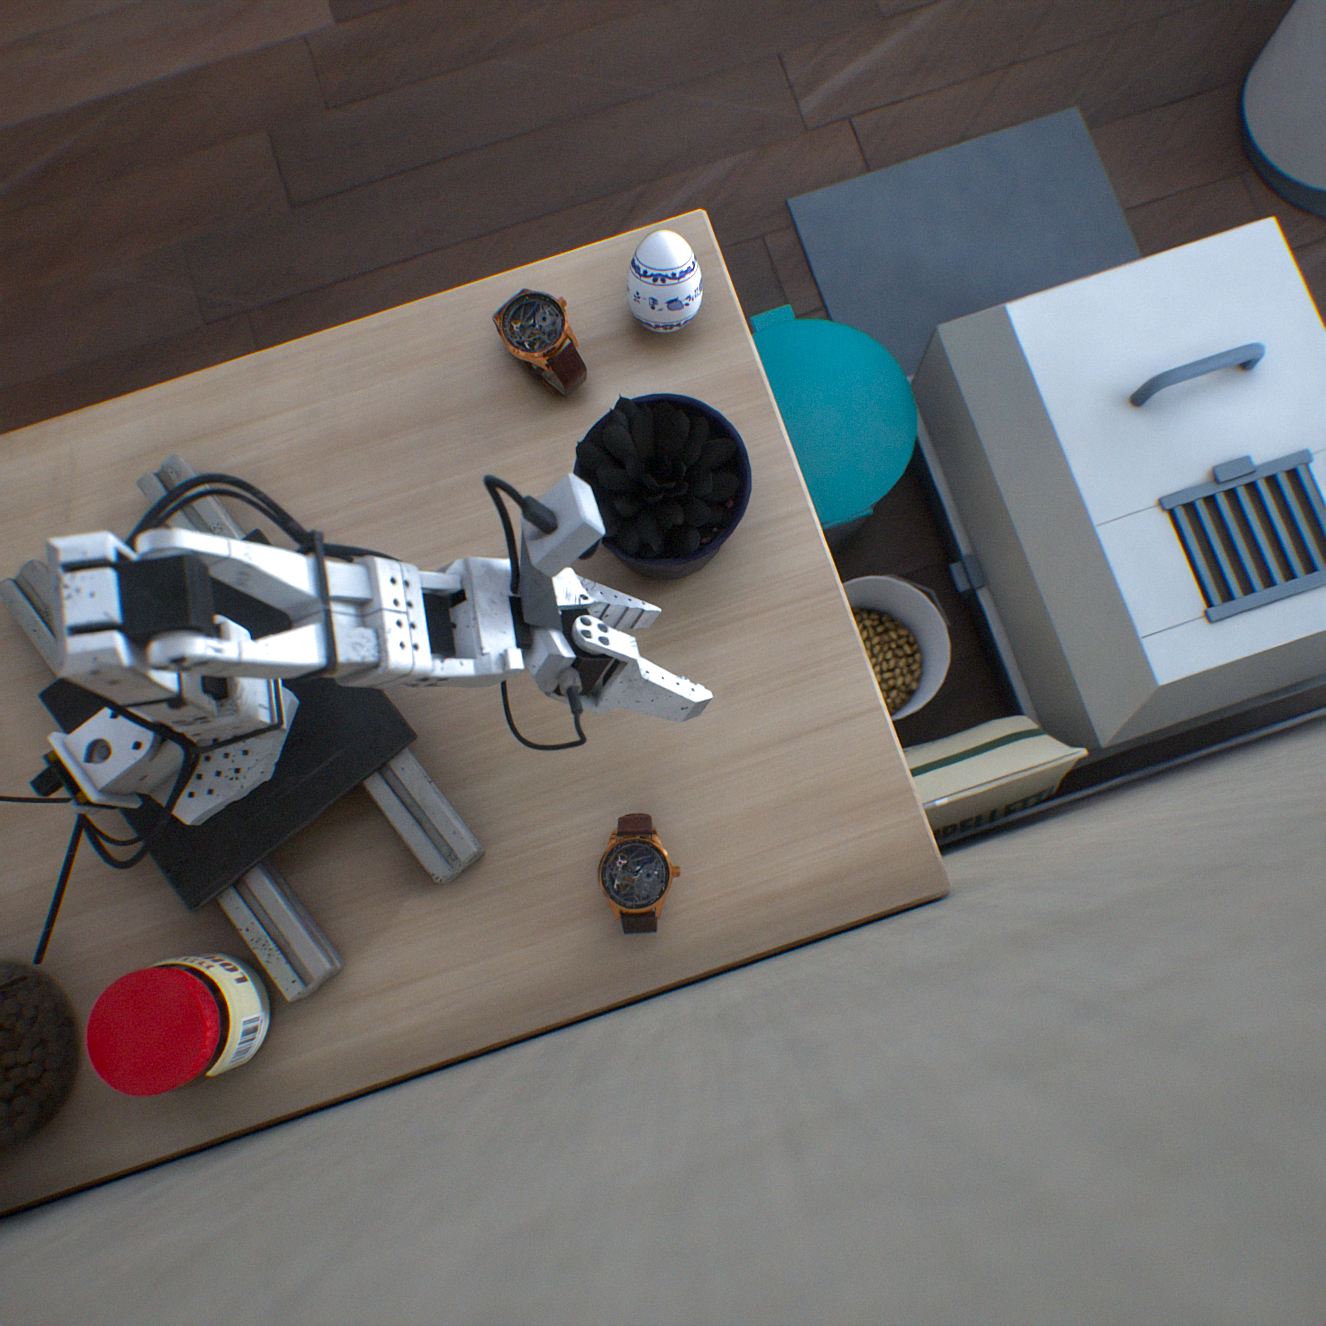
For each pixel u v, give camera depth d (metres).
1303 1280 0.121
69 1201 0.665
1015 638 1.433
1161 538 1.206
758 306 1.684
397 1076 0.695
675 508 0.655
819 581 0.736
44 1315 0.339
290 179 1.735
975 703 1.584
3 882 0.720
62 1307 0.342
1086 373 1.236
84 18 1.787
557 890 0.710
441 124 1.743
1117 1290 0.132
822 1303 0.157
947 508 1.493
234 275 1.713
